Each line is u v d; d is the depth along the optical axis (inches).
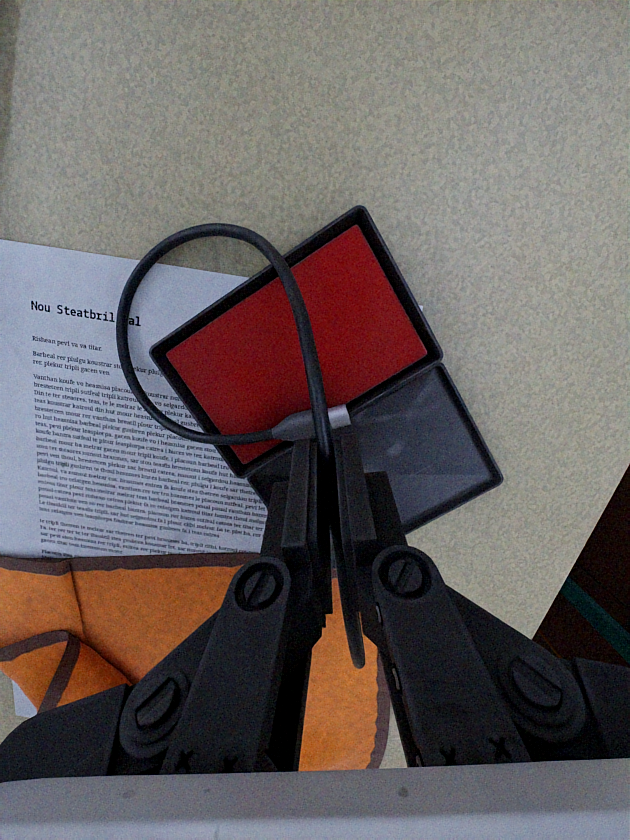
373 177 5.23
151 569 6.82
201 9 4.76
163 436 6.22
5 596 6.97
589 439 6.15
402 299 5.36
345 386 5.39
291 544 2.40
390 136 5.10
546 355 5.82
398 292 5.34
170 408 6.09
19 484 6.48
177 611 7.05
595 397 5.97
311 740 7.69
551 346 5.78
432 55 4.85
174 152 5.18
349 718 7.69
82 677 6.74
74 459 6.35
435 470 6.16
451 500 6.24
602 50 4.80
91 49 4.88
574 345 5.77
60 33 4.84
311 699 7.55
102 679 6.92
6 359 5.93
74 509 6.59
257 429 5.57
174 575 6.84
